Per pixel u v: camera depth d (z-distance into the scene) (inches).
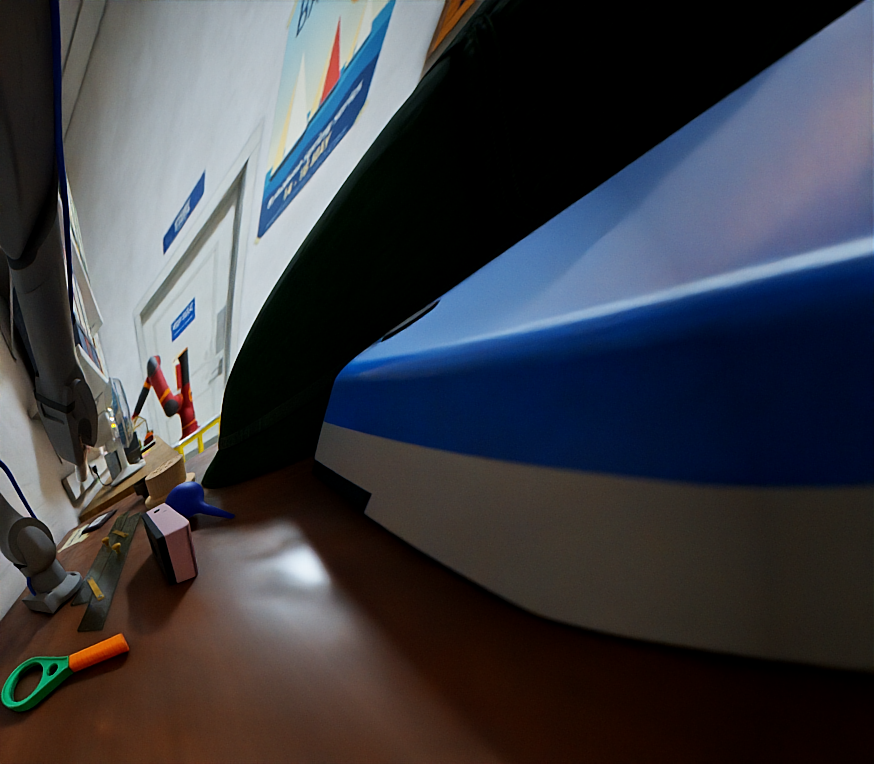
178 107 85.06
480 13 6.96
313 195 87.26
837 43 4.61
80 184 94.44
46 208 9.01
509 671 3.11
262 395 9.63
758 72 6.49
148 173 90.33
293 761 3.24
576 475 2.98
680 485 2.58
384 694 3.33
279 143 84.55
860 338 2.22
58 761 5.19
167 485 14.41
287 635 4.51
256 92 82.34
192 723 4.23
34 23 7.23
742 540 2.49
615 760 2.59
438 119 6.91
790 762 2.46
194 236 93.49
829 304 2.30
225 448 11.82
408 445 4.58
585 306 3.32
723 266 2.80
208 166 87.73
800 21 6.37
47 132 7.97
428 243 7.20
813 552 2.40
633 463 2.74
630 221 4.15
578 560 2.99
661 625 2.85
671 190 4.17
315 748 3.23
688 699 2.72
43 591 12.44
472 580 3.79
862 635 2.50
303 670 3.95
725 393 2.48
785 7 6.32
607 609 2.96
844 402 2.23
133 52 83.68
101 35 83.97
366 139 83.12
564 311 3.45
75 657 7.06
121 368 117.65
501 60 6.54
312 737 3.32
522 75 6.45
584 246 4.33
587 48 6.29
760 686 2.70
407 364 4.82
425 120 7.01
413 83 79.98
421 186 7.00
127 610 8.29
